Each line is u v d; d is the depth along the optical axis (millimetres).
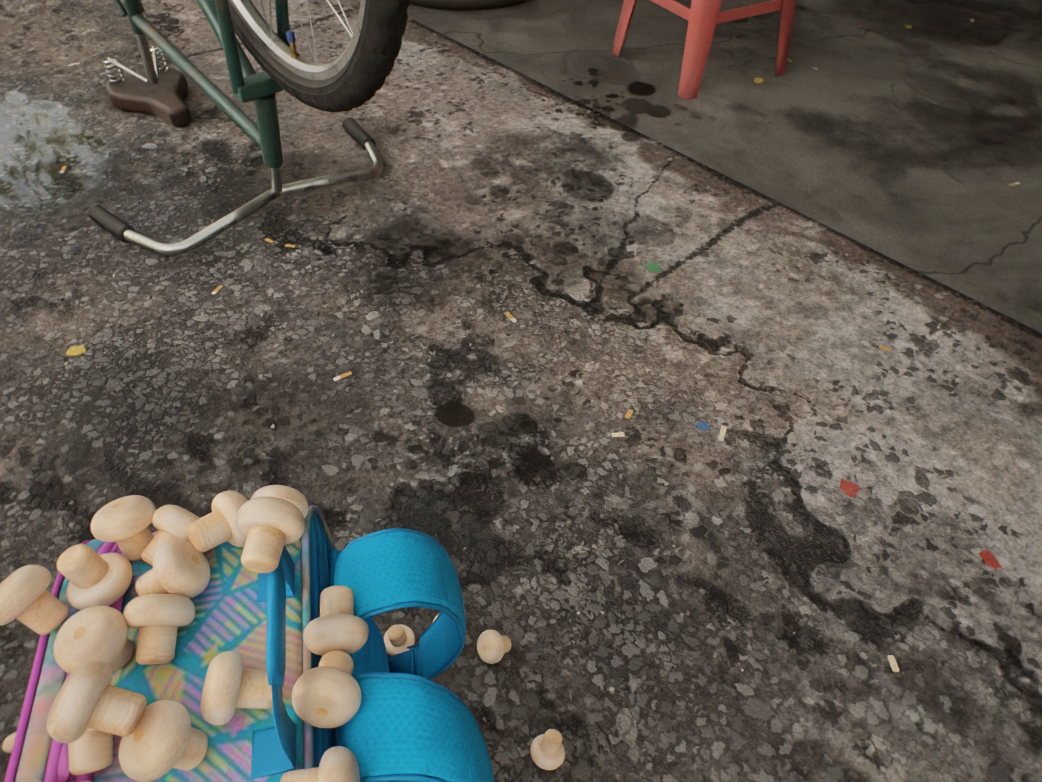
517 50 1978
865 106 1774
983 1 2296
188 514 435
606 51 1982
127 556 439
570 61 1933
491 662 789
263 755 367
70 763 350
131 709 334
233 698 361
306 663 403
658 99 1784
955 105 1785
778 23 2142
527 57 1947
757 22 2145
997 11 2236
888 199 1484
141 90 1676
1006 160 1601
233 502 428
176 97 1658
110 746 359
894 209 1458
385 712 383
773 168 1563
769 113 1741
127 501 436
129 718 332
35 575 395
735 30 2100
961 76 1903
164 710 346
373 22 793
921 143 1649
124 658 394
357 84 892
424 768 370
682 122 1703
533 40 2028
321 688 367
